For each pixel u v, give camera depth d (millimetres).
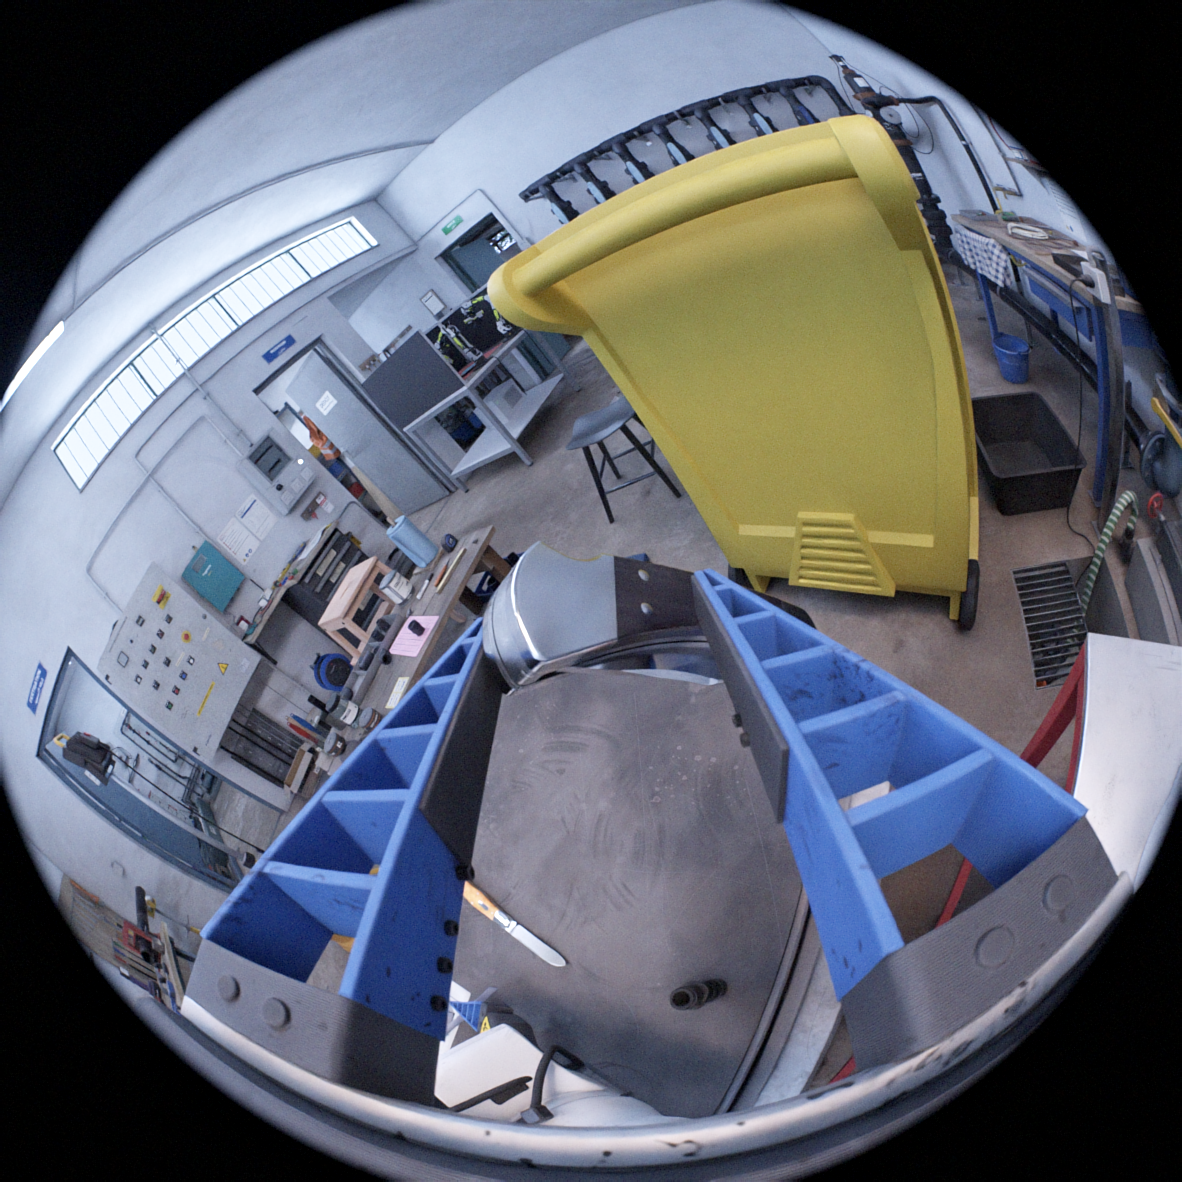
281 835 50
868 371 666
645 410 1059
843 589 1158
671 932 295
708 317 765
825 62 1056
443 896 53
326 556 2547
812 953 240
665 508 2209
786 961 234
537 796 460
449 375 2982
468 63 1351
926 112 735
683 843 345
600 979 290
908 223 330
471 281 4504
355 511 3329
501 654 89
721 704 413
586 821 410
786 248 551
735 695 78
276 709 2622
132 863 1315
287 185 1708
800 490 1033
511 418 3968
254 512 2623
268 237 2277
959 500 728
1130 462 682
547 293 817
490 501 3561
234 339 2361
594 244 608
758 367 808
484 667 94
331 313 3091
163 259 1167
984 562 1083
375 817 59
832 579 1161
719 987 229
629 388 1020
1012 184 589
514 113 2369
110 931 697
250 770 2358
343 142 1656
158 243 954
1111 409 488
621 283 785
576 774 453
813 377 753
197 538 2247
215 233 1497
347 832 61
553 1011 282
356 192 2779
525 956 336
